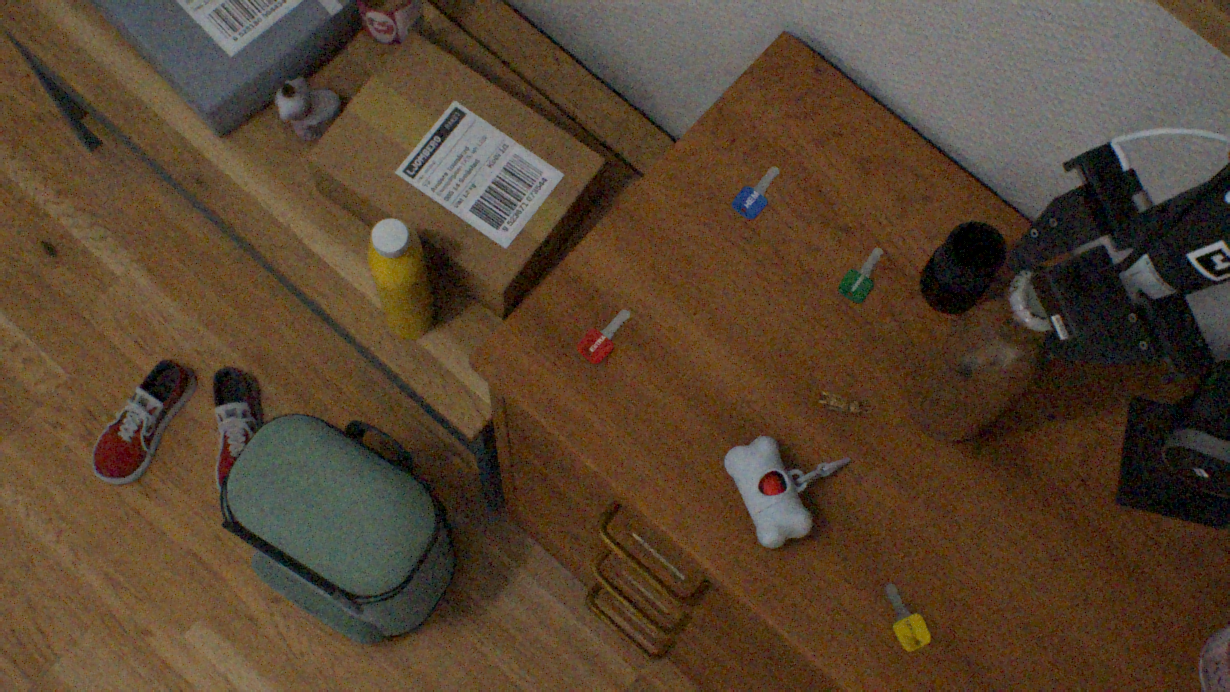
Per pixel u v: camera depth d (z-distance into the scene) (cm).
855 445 123.5
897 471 123.0
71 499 203.0
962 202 129.9
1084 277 89.5
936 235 128.9
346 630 185.1
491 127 159.9
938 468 123.2
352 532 168.3
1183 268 90.1
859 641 119.1
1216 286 120.2
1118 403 125.2
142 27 164.2
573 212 160.5
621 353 125.1
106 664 197.1
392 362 161.8
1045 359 107.3
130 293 211.3
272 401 207.6
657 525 121.4
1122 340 97.3
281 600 200.1
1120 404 125.2
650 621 149.6
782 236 128.5
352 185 157.7
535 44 172.9
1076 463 123.7
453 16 173.7
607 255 127.5
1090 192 95.5
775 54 133.3
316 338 210.3
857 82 135.4
